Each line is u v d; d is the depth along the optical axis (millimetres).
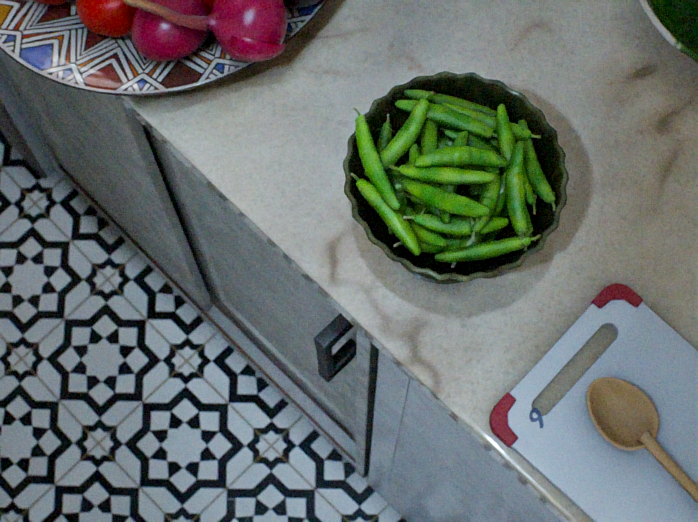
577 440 898
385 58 1022
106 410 1878
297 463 1848
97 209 1949
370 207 873
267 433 1865
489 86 874
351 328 1140
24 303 1940
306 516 1819
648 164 987
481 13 1038
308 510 1823
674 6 1014
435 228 833
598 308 934
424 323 941
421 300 947
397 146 848
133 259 1966
